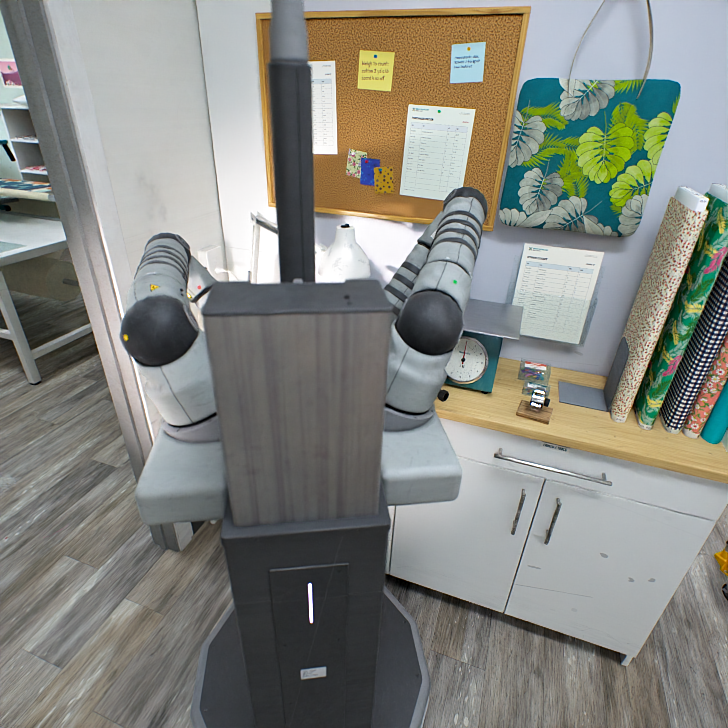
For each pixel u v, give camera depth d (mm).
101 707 1358
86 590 1676
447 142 1285
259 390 542
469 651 1531
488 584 1522
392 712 1143
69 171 1140
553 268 1340
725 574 1698
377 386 562
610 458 1160
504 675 1469
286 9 497
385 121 1316
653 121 1082
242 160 1531
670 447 1141
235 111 1463
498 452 1268
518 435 1205
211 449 786
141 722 1329
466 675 1466
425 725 1344
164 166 1372
